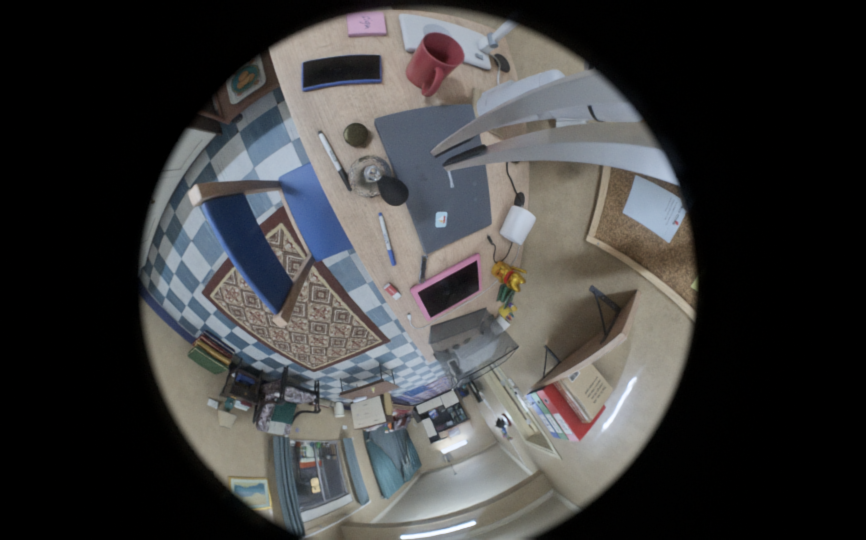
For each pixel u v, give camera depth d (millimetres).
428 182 276
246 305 868
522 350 868
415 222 322
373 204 289
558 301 479
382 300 1423
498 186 353
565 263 394
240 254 189
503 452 2590
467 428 4571
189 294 472
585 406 228
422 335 647
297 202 416
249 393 947
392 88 146
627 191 108
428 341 695
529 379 859
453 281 488
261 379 1370
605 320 273
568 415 282
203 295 578
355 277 1181
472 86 162
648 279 112
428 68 99
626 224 143
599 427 227
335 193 246
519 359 939
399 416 4437
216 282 625
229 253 161
